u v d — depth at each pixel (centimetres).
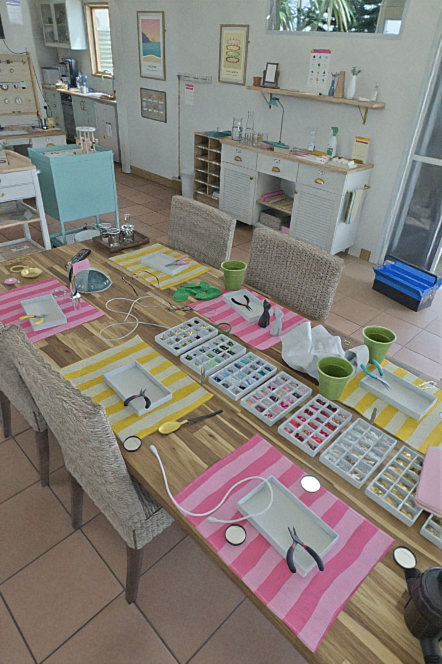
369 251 409.0
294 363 143.9
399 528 100.9
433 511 101.5
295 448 119.4
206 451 116.7
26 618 145.9
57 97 736.3
